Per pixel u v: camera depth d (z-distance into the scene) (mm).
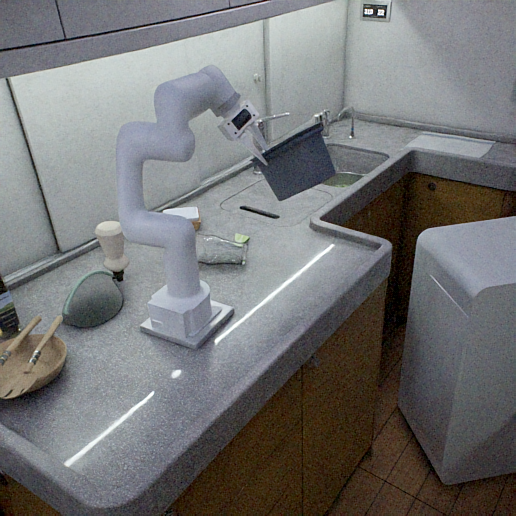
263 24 2200
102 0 1369
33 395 1243
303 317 1452
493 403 1914
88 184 1708
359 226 2198
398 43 2577
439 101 2585
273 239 1808
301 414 1535
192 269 1333
